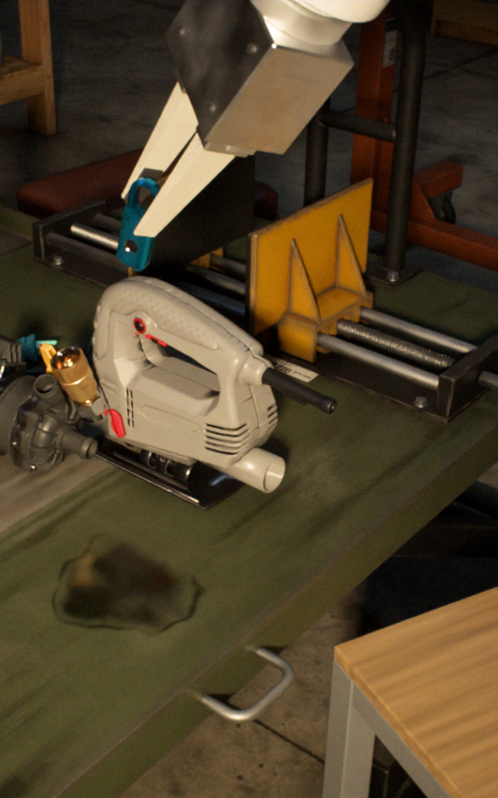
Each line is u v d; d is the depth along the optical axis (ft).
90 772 2.726
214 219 4.712
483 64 14.531
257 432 3.452
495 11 14.863
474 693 3.414
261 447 3.870
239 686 3.171
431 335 4.310
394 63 8.463
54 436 3.629
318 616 3.413
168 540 3.442
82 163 11.296
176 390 3.504
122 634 3.099
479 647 3.578
